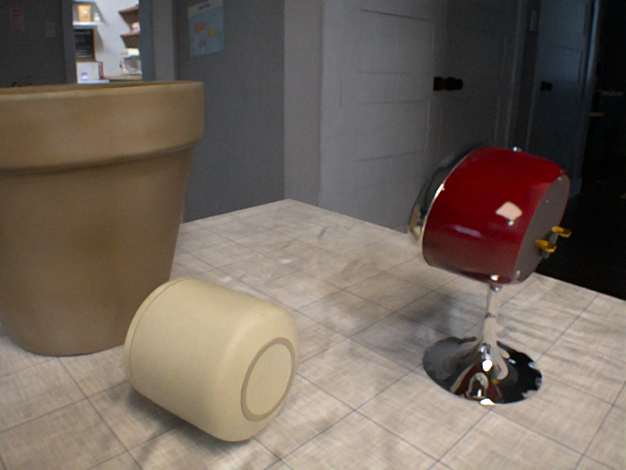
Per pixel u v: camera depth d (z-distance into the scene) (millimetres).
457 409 333
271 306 296
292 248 631
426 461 287
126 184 333
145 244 373
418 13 2074
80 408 324
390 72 2056
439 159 2472
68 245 327
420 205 299
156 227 377
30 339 370
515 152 327
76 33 6250
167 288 311
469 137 2644
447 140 2481
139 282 385
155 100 322
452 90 2386
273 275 549
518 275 293
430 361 385
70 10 3715
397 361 391
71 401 331
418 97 2222
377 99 2030
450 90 2374
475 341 375
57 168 294
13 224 308
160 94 324
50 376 357
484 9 2432
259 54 1742
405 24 2045
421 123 2301
